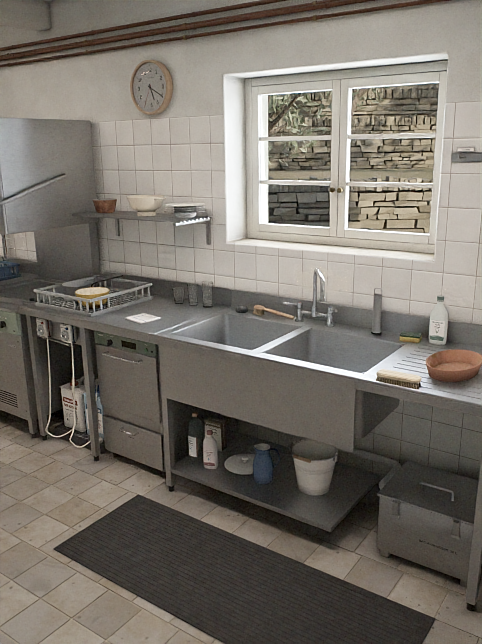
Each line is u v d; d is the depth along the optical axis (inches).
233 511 121.71
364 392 99.35
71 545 111.38
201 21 126.71
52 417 166.04
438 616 93.40
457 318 111.79
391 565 105.11
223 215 137.09
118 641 89.71
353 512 120.63
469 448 116.34
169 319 130.71
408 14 104.19
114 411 138.60
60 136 145.90
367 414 101.49
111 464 140.95
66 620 93.86
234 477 123.25
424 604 95.96
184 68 133.79
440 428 118.84
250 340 132.42
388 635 89.56
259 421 108.82
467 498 101.96
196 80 132.71
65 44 151.01
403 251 122.74
